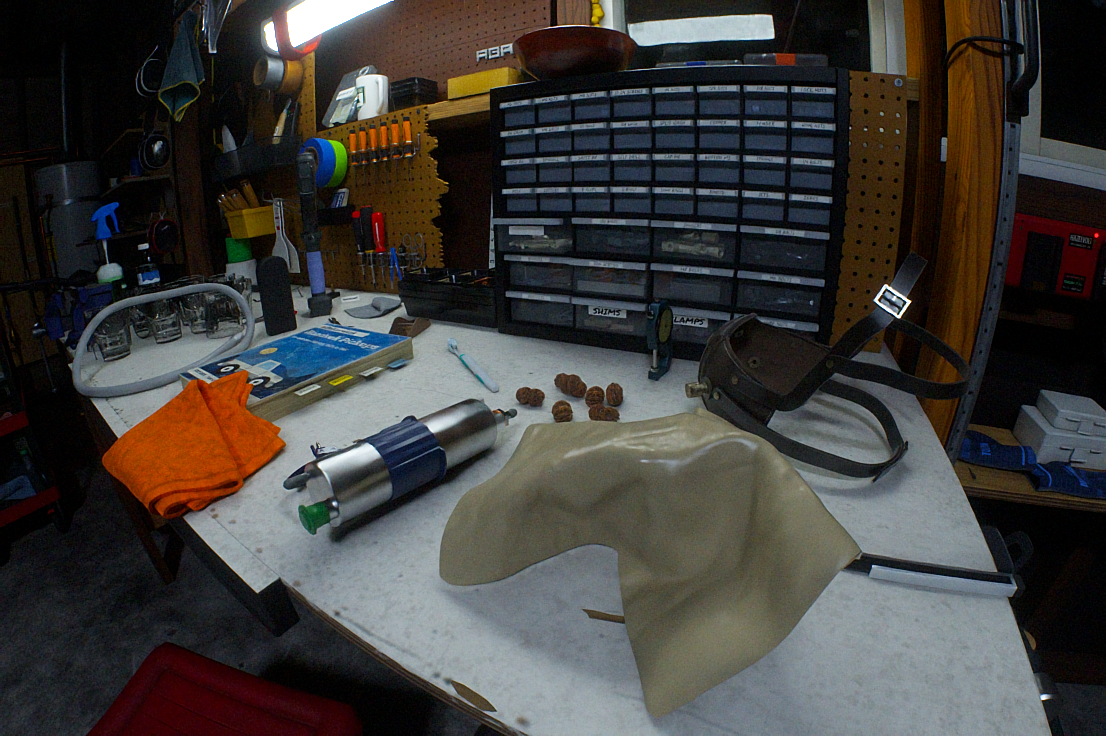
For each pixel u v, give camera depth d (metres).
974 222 0.370
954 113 0.384
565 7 0.820
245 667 0.921
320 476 0.285
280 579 0.258
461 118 0.917
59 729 0.560
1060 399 0.543
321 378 0.525
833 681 0.181
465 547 0.262
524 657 0.216
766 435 0.383
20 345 2.120
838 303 0.661
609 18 0.827
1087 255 0.461
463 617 0.241
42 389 2.353
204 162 1.669
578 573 0.277
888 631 0.202
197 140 1.169
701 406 0.502
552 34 0.549
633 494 0.248
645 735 0.169
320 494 0.293
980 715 0.135
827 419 0.457
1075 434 0.493
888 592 0.230
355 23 1.063
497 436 0.449
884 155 0.561
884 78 0.523
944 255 0.437
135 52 2.090
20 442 1.359
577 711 0.184
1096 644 0.641
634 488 0.244
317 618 1.129
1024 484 0.494
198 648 0.938
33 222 2.104
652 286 0.655
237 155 1.100
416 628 0.231
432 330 0.799
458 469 0.393
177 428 0.362
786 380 0.486
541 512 0.268
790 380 0.483
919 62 0.493
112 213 0.910
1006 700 0.136
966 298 0.396
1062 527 0.668
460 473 0.387
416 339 0.751
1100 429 0.471
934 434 0.405
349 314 0.917
